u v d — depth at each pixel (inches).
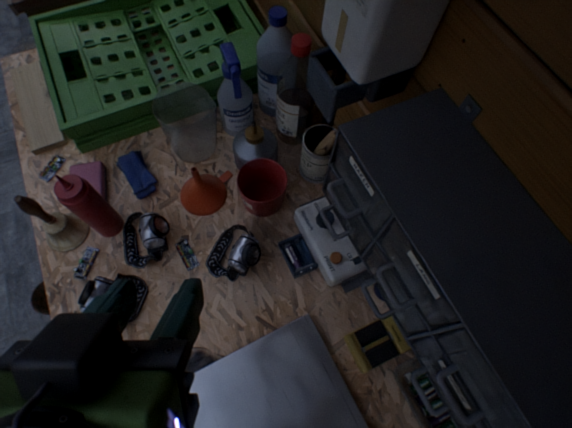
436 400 23.88
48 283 27.01
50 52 32.12
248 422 22.96
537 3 11.79
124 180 30.75
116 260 27.86
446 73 16.55
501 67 13.88
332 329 26.13
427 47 16.59
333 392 23.78
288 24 30.83
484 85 14.90
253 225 29.32
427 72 17.65
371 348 25.11
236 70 24.57
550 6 11.47
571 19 11.07
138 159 30.59
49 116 32.45
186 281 10.48
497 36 13.55
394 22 14.11
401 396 24.45
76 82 31.03
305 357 24.62
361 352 25.02
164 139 32.56
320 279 27.62
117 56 36.15
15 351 7.44
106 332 6.74
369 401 24.28
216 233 28.97
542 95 12.82
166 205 29.88
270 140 29.38
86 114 29.62
